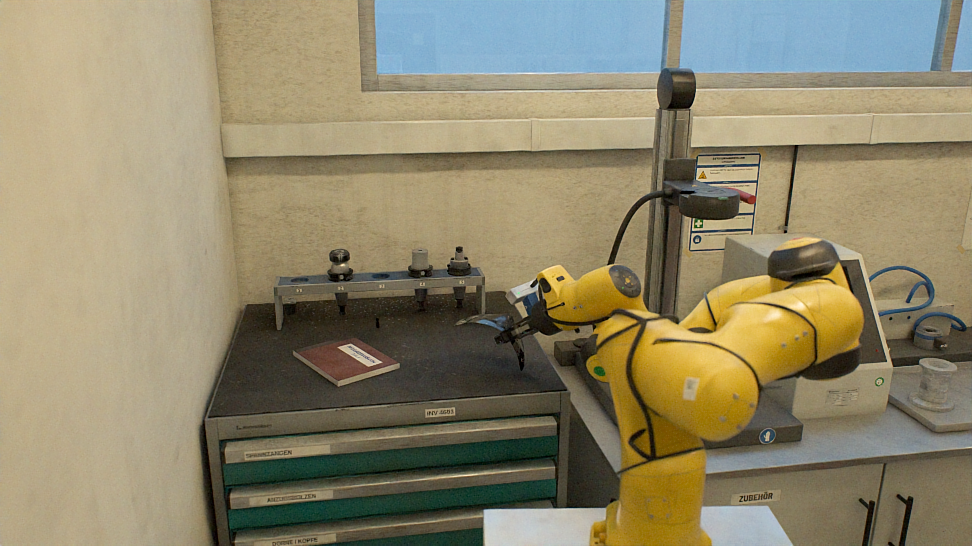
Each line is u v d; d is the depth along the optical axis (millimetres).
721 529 1227
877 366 1902
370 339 1857
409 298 2146
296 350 1759
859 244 2387
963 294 2510
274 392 1581
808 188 2301
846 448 1769
